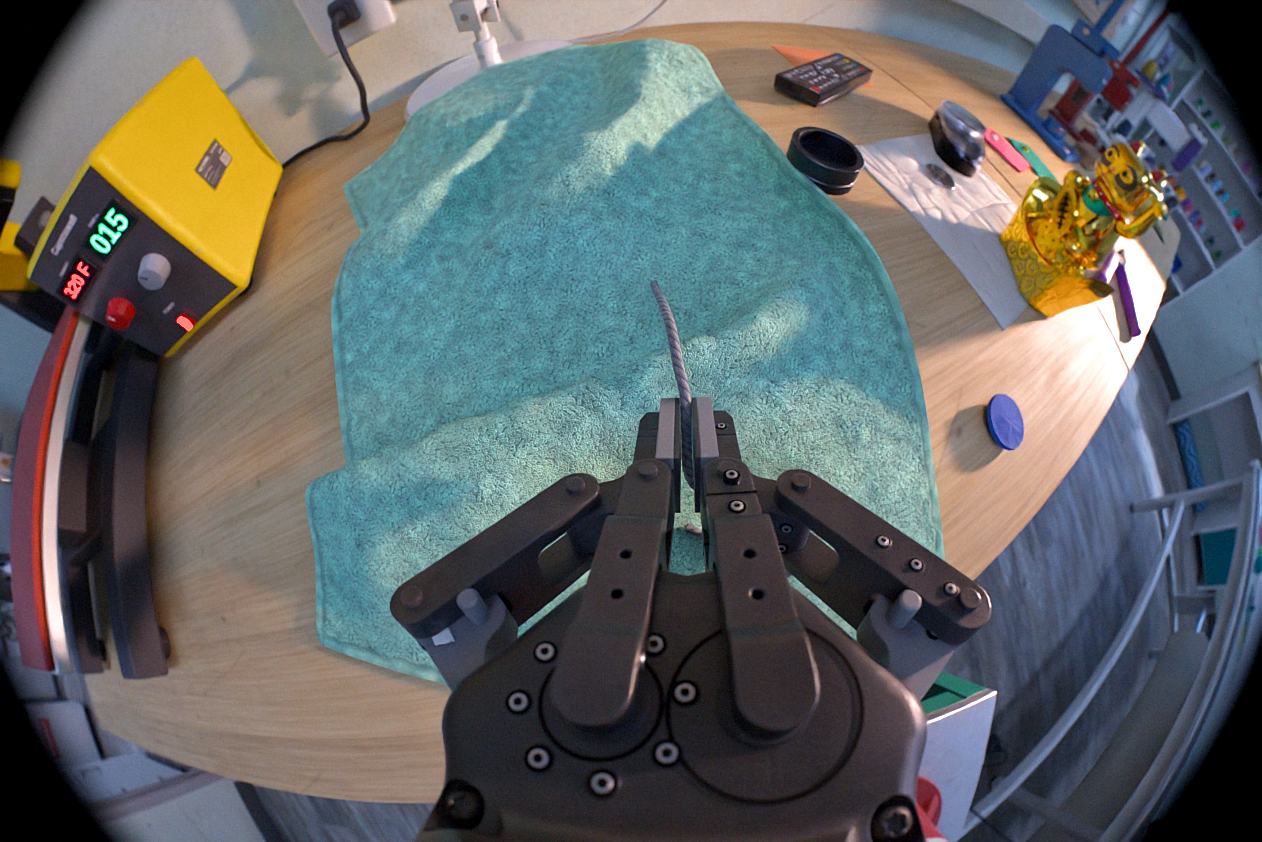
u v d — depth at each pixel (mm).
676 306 195
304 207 264
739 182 228
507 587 77
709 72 239
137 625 107
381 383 192
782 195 214
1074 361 181
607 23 332
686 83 237
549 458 161
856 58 325
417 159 255
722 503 84
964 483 162
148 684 114
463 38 289
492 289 201
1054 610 751
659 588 67
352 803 659
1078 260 144
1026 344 187
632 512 85
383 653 145
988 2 248
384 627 147
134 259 118
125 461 149
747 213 217
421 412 180
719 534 70
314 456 184
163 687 117
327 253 236
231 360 212
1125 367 175
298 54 202
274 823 538
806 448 170
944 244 214
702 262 205
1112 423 945
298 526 170
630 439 168
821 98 252
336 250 236
